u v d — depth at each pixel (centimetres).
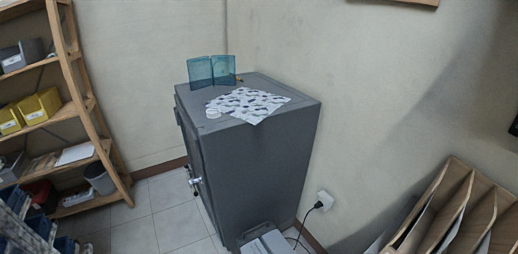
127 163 128.1
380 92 46.7
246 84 82.3
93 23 76.5
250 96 69.9
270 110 60.1
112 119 108.3
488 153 25.1
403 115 42.4
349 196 66.8
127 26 88.5
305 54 67.7
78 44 74.6
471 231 22.0
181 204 124.5
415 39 34.0
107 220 104.3
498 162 23.2
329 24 54.1
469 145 28.8
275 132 62.0
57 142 90.3
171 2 95.1
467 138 29.0
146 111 119.9
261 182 71.4
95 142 84.8
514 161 20.1
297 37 68.4
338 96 60.4
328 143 70.4
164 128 133.2
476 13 20.6
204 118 55.2
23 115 56.5
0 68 43.2
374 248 32.2
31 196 43.7
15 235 28.0
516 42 15.9
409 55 36.6
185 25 106.9
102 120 101.0
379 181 53.6
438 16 27.6
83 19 72.1
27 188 78.3
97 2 72.2
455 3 23.4
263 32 86.4
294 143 70.4
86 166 109.3
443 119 33.4
